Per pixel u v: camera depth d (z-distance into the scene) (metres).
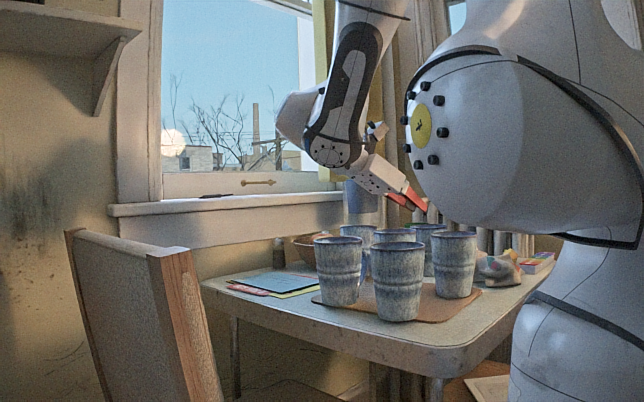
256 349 1.195
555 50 0.157
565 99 0.149
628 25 1.051
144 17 0.916
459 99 0.164
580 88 0.151
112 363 0.587
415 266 0.638
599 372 0.178
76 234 0.628
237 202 1.094
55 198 0.795
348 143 0.637
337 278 0.738
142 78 0.921
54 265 0.790
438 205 0.201
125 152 0.896
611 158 0.155
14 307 0.721
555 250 1.288
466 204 0.178
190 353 0.383
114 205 0.852
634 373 0.171
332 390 1.443
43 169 0.775
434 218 1.407
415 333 0.602
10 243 0.722
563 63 0.154
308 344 1.355
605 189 0.163
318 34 1.329
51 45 0.711
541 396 0.203
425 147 0.185
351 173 0.831
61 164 0.804
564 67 0.153
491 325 0.613
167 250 0.391
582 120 0.150
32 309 0.750
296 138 0.761
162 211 0.936
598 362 0.180
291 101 0.732
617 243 0.207
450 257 0.748
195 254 1.054
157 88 0.972
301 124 0.743
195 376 0.386
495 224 0.183
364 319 0.683
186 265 0.383
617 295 0.197
